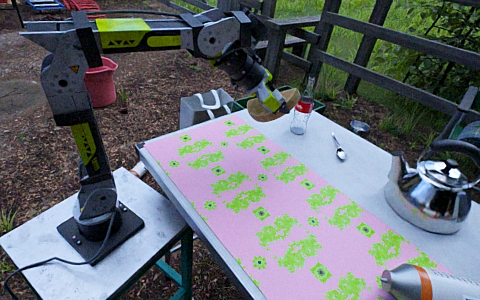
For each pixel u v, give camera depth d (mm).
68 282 554
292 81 2867
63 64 395
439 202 553
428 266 511
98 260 589
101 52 412
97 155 506
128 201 733
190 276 874
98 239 613
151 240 648
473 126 1484
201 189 608
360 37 4678
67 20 420
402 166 609
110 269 584
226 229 531
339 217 584
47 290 538
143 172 1555
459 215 553
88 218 584
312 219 573
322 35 2584
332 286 462
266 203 595
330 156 760
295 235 536
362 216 593
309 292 450
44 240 621
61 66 395
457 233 585
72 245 606
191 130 788
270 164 702
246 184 635
